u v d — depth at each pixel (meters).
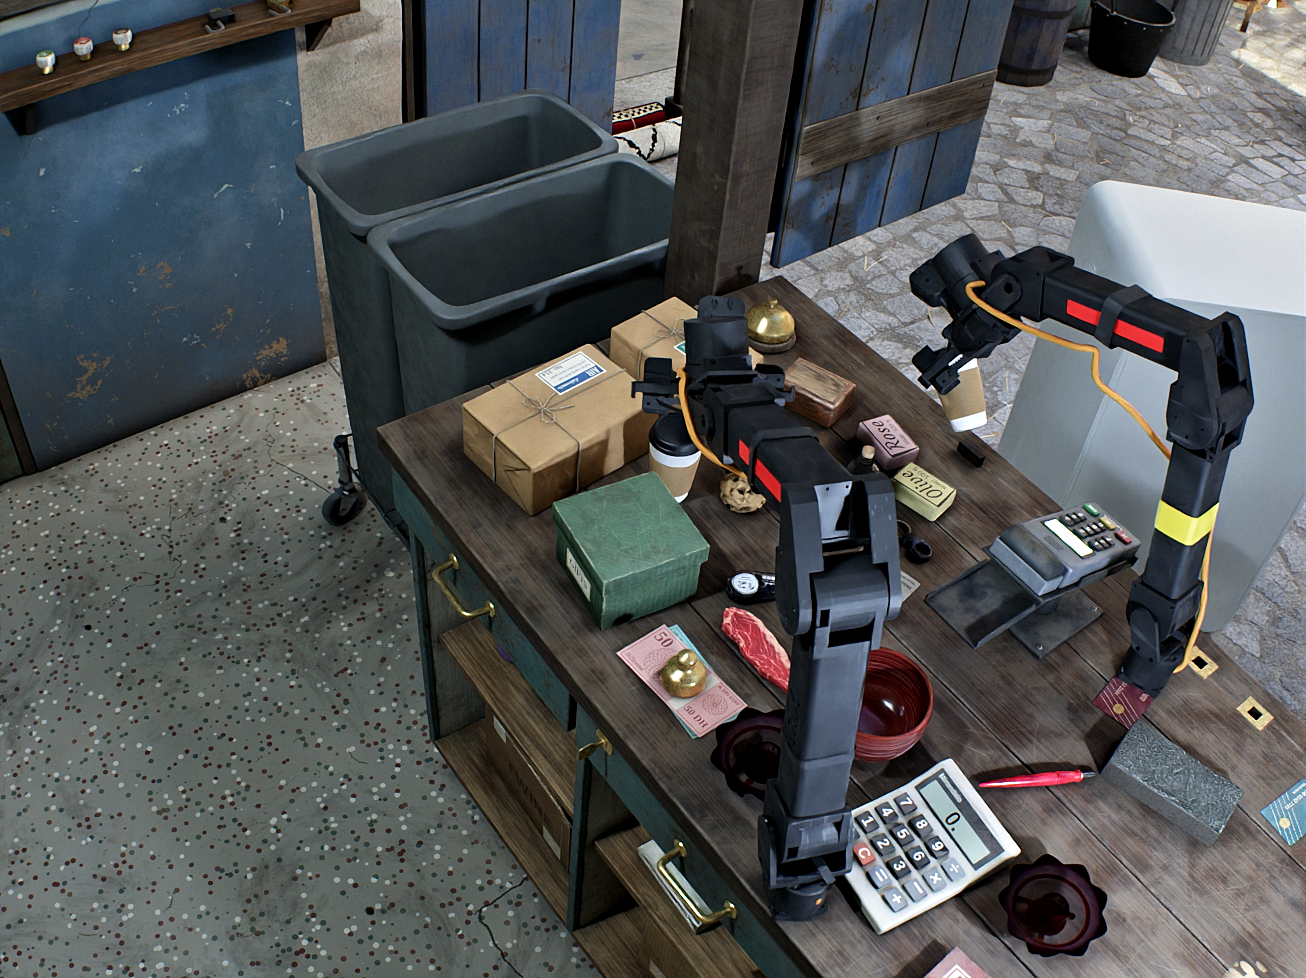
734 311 1.264
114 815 2.059
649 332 1.643
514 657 1.507
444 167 2.211
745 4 1.503
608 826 1.680
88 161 2.247
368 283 1.996
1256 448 2.151
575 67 2.873
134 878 1.976
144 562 2.480
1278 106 4.635
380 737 2.238
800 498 0.925
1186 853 1.209
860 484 0.944
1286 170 4.211
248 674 2.309
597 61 2.903
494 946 1.964
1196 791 1.233
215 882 1.992
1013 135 4.108
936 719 1.319
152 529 2.546
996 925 1.144
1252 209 2.172
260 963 1.896
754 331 1.729
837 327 1.800
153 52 2.055
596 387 1.534
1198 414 1.131
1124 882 1.183
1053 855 1.204
